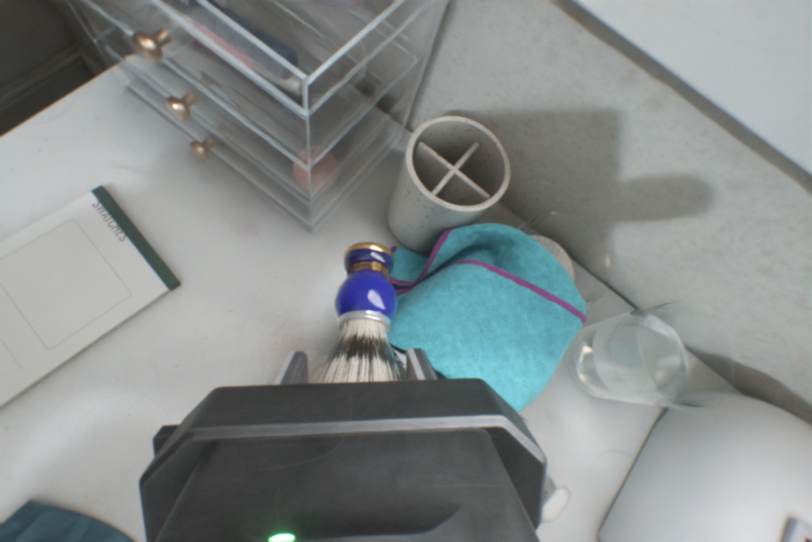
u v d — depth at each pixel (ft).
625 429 1.118
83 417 0.904
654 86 0.787
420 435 0.369
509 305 0.879
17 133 1.085
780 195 0.787
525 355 0.852
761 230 0.861
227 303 1.039
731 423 0.984
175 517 0.281
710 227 0.932
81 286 0.968
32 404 0.895
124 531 0.851
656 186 0.943
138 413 0.925
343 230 1.162
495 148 0.968
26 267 0.961
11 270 0.953
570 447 1.075
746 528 0.838
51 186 1.056
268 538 0.258
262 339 1.025
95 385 0.928
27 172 1.057
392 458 0.339
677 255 1.051
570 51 0.841
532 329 0.867
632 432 1.119
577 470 1.058
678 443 1.023
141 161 1.121
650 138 0.868
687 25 0.562
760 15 0.507
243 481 0.313
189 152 1.156
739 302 1.035
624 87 0.825
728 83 0.581
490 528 0.274
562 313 0.877
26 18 3.004
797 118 0.560
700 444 0.982
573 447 1.076
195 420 0.375
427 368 0.569
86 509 0.852
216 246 1.082
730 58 0.558
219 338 1.008
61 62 3.370
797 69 0.522
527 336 0.863
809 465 0.890
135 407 0.928
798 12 0.484
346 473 0.322
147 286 0.995
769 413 0.981
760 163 0.768
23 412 0.887
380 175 1.242
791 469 0.885
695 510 0.889
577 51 0.832
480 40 0.957
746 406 1.011
